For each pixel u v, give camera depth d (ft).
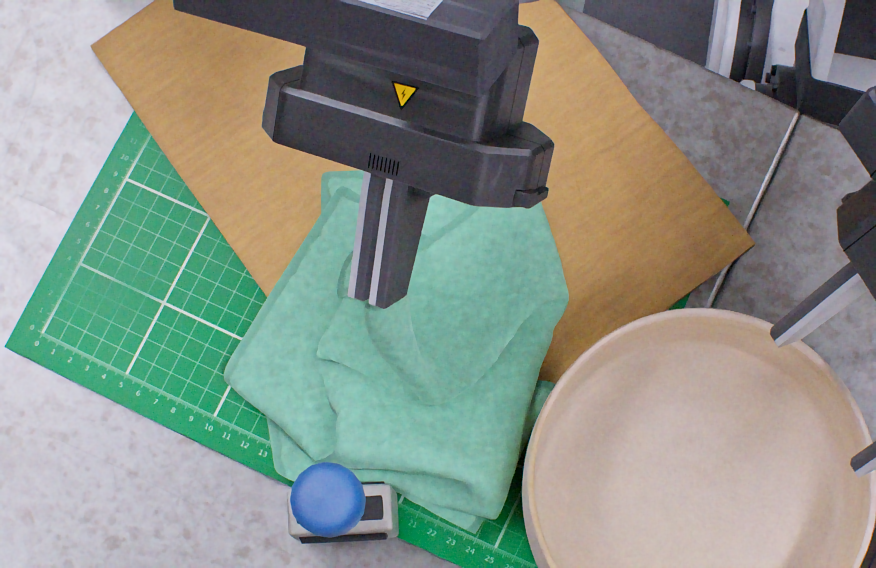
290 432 2.407
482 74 1.664
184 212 2.557
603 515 2.355
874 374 2.437
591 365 2.337
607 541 2.344
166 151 2.574
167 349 2.490
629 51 2.620
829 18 3.089
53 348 2.499
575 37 2.592
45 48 2.675
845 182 2.534
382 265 2.101
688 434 2.388
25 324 2.513
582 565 2.334
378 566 2.386
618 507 2.358
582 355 2.267
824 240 2.506
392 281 2.110
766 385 2.407
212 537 2.410
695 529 2.346
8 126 2.634
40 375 2.500
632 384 2.411
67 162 2.608
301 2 1.710
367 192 2.066
